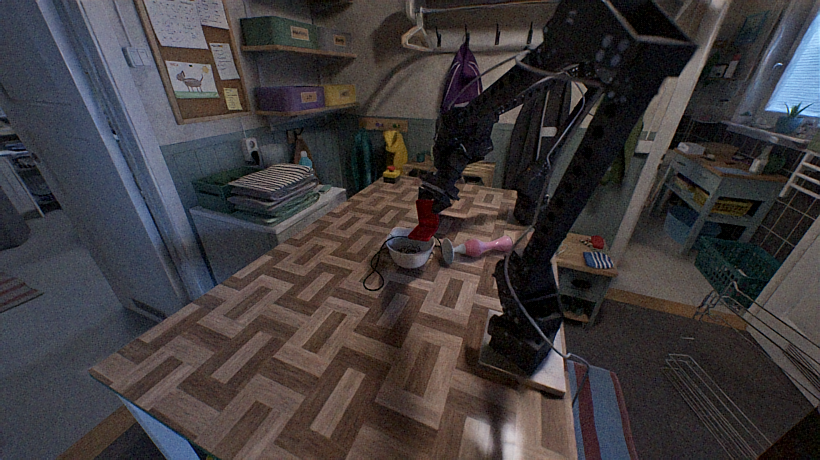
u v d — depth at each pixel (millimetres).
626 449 1177
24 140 1387
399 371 538
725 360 1558
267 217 1153
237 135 1484
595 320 1810
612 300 1972
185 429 449
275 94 1464
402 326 634
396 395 497
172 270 1432
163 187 1210
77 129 1150
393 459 415
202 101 1292
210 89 1313
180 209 1288
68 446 1189
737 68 2744
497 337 542
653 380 1454
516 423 458
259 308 682
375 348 583
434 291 737
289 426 453
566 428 452
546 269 486
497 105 553
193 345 588
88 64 997
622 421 1273
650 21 318
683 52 281
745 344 1651
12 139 3165
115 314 1845
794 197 1947
